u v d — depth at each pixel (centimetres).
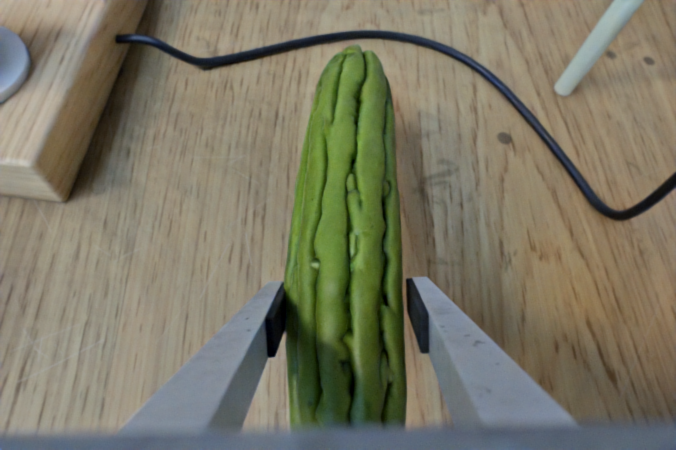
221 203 23.2
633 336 22.1
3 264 20.9
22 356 19.3
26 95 20.9
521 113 27.3
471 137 26.5
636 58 30.7
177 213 22.8
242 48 27.9
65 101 21.2
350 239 13.6
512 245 23.7
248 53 27.1
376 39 29.3
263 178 24.1
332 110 16.7
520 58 29.7
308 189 15.0
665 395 21.0
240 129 25.3
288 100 26.5
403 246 23.1
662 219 25.2
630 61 30.5
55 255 21.3
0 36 21.6
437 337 10.5
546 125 27.4
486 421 6.8
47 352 19.4
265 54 27.6
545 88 28.7
